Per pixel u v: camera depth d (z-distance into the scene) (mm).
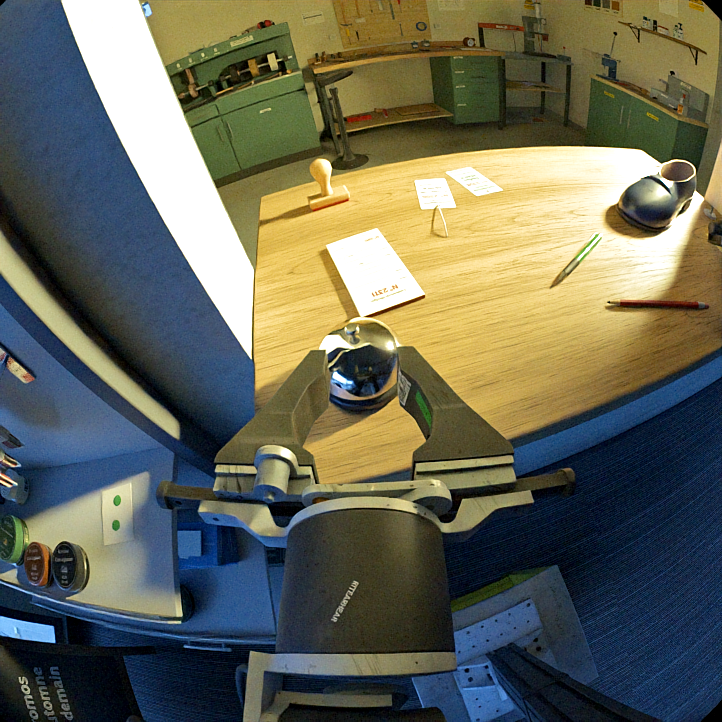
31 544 319
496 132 2884
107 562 324
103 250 221
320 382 181
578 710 154
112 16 120
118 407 306
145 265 244
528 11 2134
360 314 357
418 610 77
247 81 2566
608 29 1509
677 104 1192
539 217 415
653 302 295
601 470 1060
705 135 1217
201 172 309
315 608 78
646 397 786
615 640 678
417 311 353
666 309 293
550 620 504
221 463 135
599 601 790
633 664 586
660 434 1057
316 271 418
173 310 287
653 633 628
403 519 100
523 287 347
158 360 333
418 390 170
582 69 2201
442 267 384
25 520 369
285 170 2969
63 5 67
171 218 231
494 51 2177
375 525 96
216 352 341
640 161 503
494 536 1034
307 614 78
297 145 2895
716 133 1067
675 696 393
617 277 332
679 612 626
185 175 266
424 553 94
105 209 196
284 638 76
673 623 612
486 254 386
